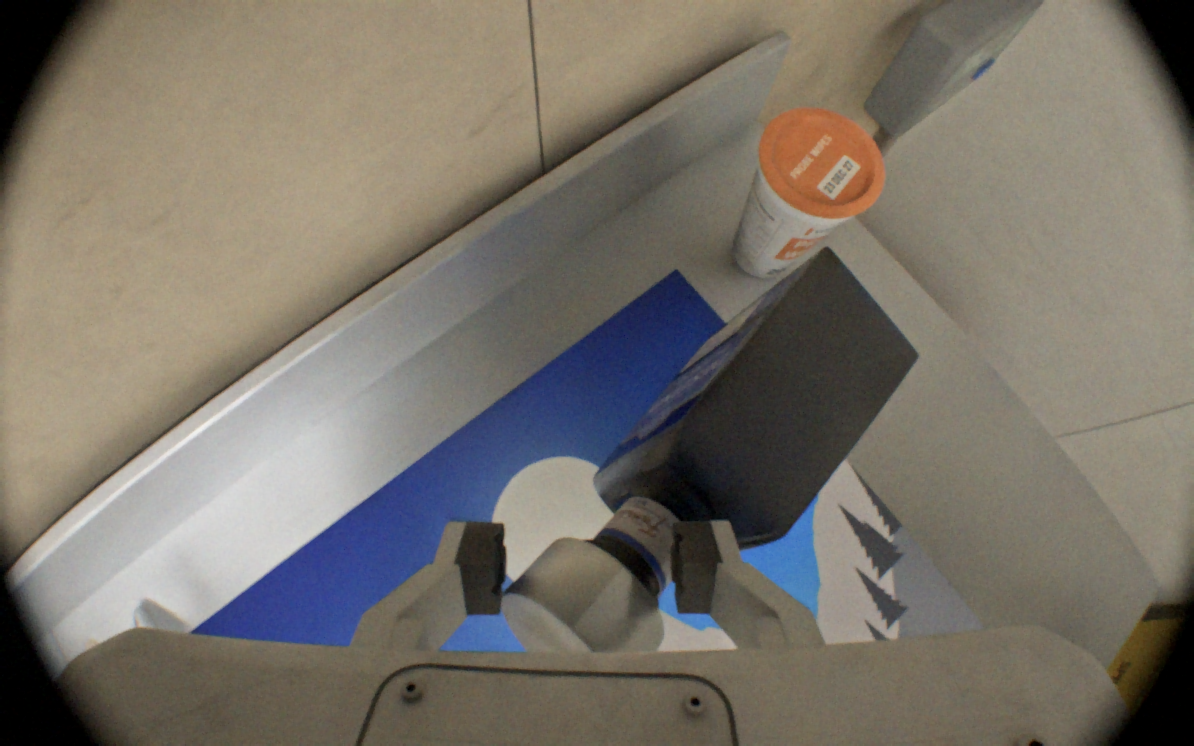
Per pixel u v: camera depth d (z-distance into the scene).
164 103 0.190
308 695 0.086
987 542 0.423
